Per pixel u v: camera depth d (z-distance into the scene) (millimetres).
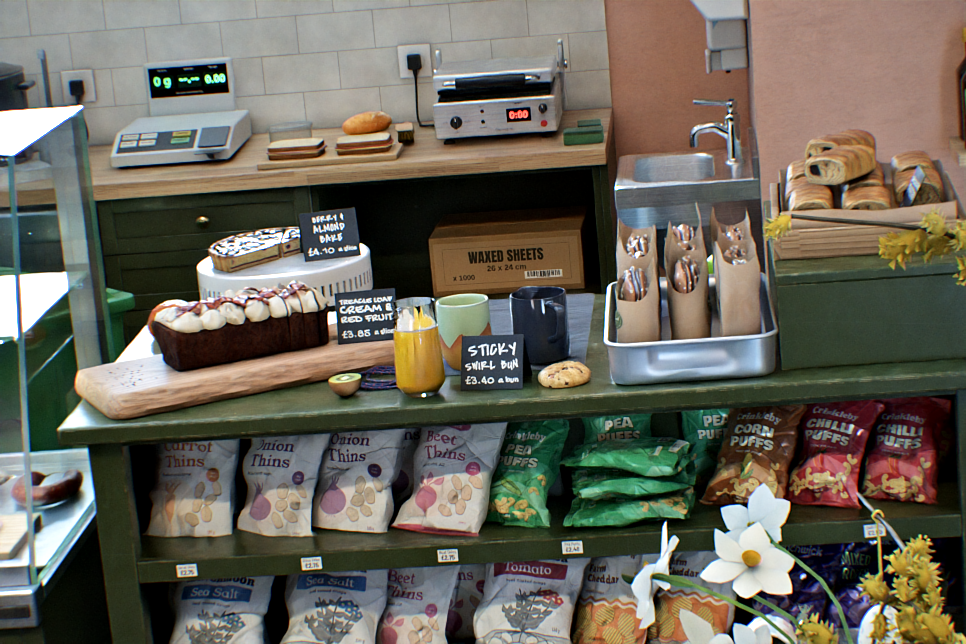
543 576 3985
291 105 6503
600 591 3986
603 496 3862
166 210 6033
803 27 5372
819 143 4060
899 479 3873
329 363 3965
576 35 6405
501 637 3952
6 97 6228
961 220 3803
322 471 4001
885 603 2068
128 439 3818
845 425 3905
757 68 5401
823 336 3774
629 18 6393
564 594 3965
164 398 3856
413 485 4060
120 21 6481
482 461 3931
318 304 4002
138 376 3935
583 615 3996
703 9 5433
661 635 3969
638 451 3851
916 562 2067
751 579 1729
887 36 5364
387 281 6444
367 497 3958
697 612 3954
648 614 1812
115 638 3937
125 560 3904
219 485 4009
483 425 3963
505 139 6106
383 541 3900
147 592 4085
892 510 3835
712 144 6458
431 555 3866
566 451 4070
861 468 4041
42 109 6285
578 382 3799
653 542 3835
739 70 6406
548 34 6409
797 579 3956
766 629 2096
